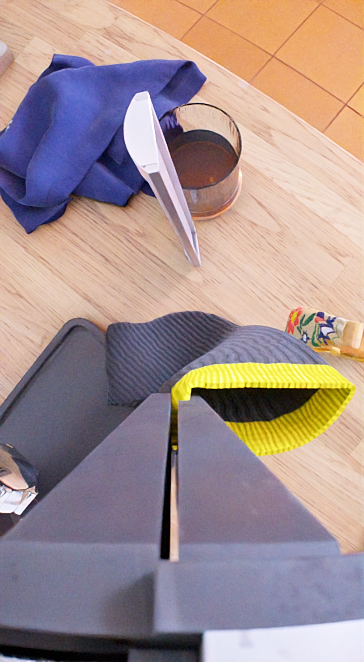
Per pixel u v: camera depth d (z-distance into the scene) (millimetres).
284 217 429
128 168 436
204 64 442
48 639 55
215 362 157
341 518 417
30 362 461
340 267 421
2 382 465
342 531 417
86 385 442
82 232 456
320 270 424
